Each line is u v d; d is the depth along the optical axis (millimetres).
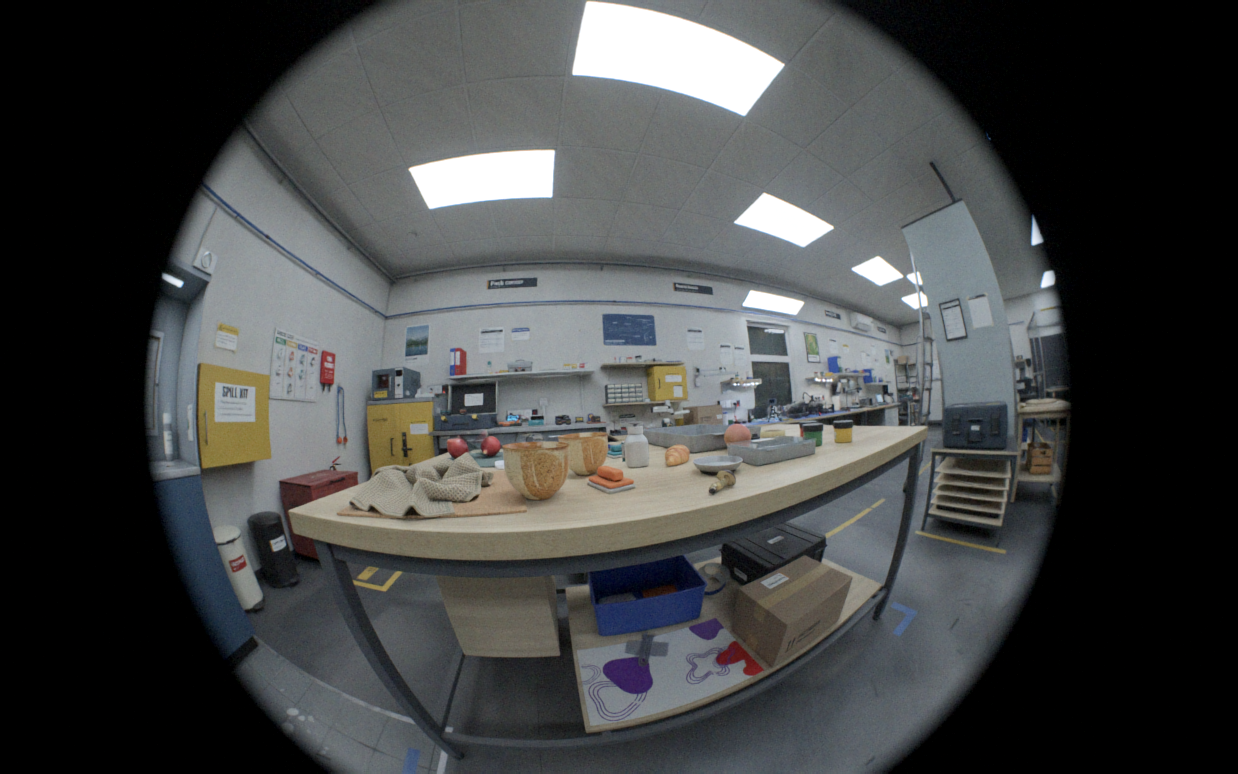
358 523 256
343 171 905
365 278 2091
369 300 2242
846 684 340
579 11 340
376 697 332
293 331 1160
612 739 331
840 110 638
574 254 3012
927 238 924
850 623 508
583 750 357
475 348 2866
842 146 954
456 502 387
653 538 331
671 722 372
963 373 873
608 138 1365
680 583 1021
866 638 490
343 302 1786
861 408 3438
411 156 1118
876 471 495
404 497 361
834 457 487
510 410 2866
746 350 3542
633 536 326
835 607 527
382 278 2438
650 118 1174
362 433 2192
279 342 1008
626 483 465
